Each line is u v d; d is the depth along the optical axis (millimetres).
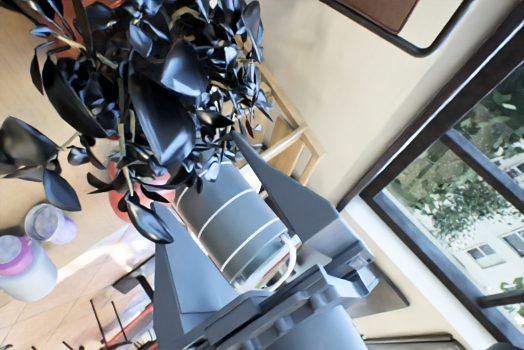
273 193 147
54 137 317
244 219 455
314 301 132
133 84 137
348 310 1729
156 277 166
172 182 246
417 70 762
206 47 196
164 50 207
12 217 357
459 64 683
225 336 140
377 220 1306
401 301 1278
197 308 165
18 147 139
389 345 1587
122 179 171
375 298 1430
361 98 939
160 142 141
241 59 231
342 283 160
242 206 465
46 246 442
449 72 707
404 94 822
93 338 3531
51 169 178
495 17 593
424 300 1207
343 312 161
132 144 175
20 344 2309
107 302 2974
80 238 489
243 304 139
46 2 116
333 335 146
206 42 194
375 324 1631
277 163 1177
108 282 2624
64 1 178
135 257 2638
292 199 141
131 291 3245
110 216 503
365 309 1564
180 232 192
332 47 925
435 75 735
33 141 141
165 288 161
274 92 994
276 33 1080
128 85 133
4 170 157
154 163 180
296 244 1345
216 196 466
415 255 1261
